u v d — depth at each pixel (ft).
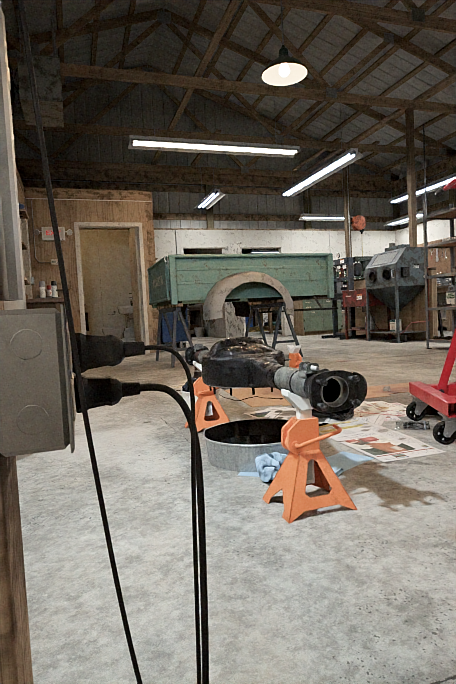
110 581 3.410
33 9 23.440
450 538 3.779
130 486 5.332
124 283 33.061
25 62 15.532
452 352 7.300
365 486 4.971
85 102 32.332
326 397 4.220
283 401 9.854
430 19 17.782
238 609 3.010
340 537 3.889
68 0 23.744
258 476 5.437
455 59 25.495
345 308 28.641
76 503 4.913
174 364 17.704
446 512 4.253
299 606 3.009
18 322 1.107
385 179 39.118
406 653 2.554
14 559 1.238
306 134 37.172
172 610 3.035
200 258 17.573
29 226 23.801
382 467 5.532
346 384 3.998
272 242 36.336
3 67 1.163
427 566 3.392
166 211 34.245
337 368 14.980
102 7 20.110
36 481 5.667
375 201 39.530
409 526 4.020
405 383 11.337
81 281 24.617
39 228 23.946
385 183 39.202
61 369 1.146
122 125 33.087
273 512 4.443
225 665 2.535
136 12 26.866
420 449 6.101
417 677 2.386
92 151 32.546
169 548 3.852
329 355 19.356
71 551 3.887
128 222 25.234
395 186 39.242
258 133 36.167
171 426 8.170
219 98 34.583
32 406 1.122
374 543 3.762
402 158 36.848
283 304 18.947
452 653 2.537
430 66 26.481
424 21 17.700
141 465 6.077
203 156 34.927
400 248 24.232
